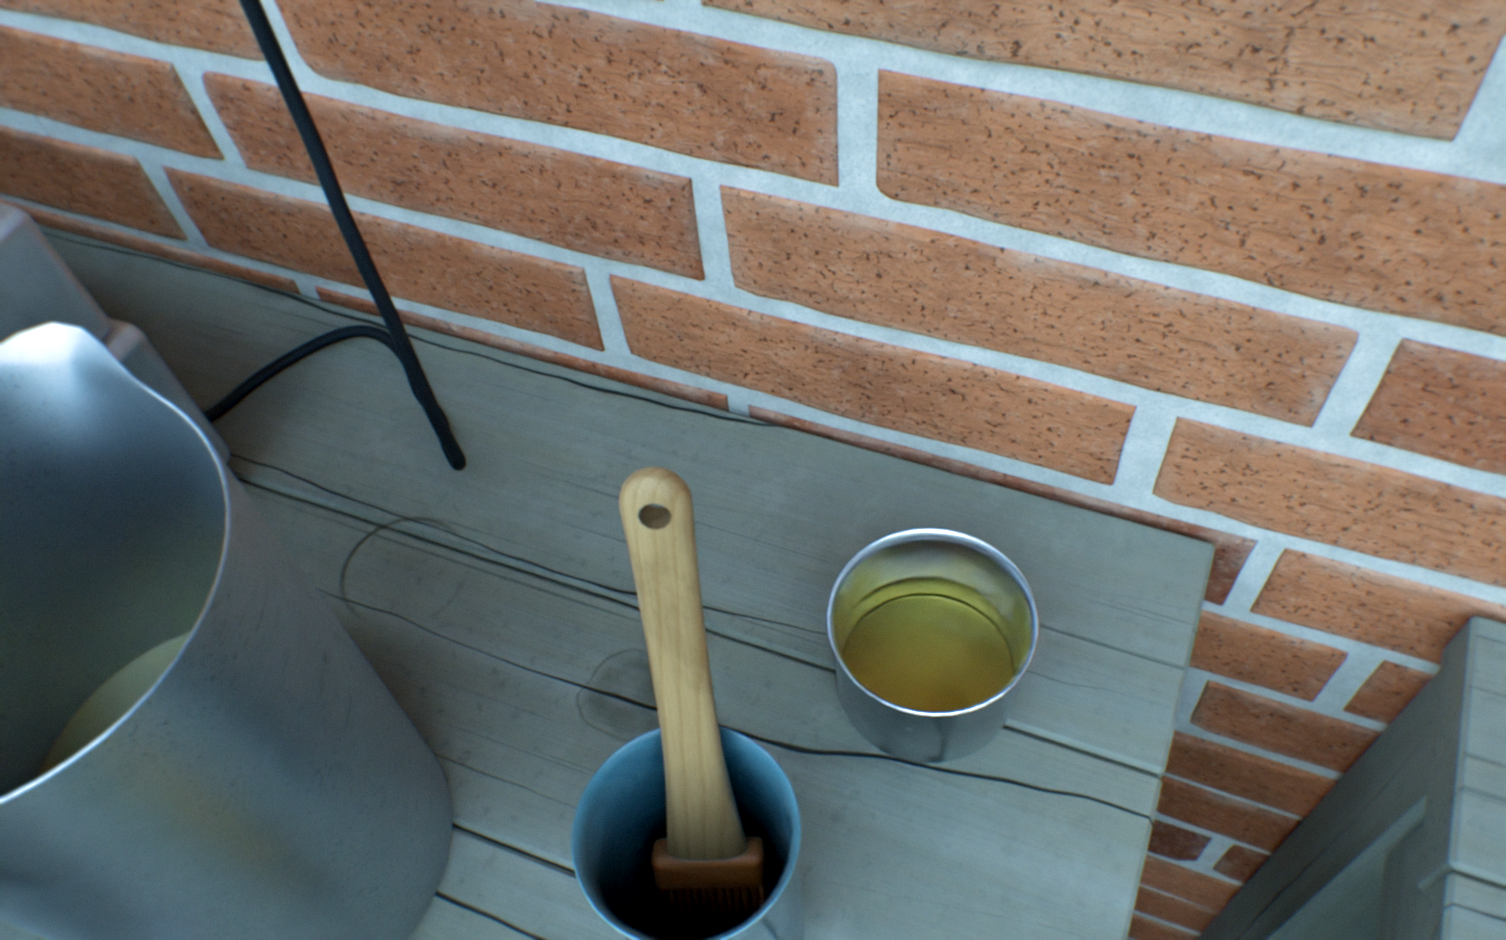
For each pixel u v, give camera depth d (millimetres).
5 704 390
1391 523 472
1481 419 413
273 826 335
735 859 390
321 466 565
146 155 589
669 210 477
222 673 293
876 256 456
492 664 503
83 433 350
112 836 289
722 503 541
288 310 622
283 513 552
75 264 650
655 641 333
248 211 590
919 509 533
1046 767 465
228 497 300
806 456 553
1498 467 428
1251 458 472
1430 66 322
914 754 460
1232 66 342
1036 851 448
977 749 467
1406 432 431
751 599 513
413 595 524
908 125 403
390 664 506
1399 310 390
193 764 295
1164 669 485
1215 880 827
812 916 439
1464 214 354
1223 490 493
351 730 365
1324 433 450
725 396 572
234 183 579
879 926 436
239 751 308
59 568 384
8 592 376
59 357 339
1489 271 366
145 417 339
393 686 500
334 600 525
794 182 445
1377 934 520
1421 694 541
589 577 524
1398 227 365
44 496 362
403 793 408
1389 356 409
